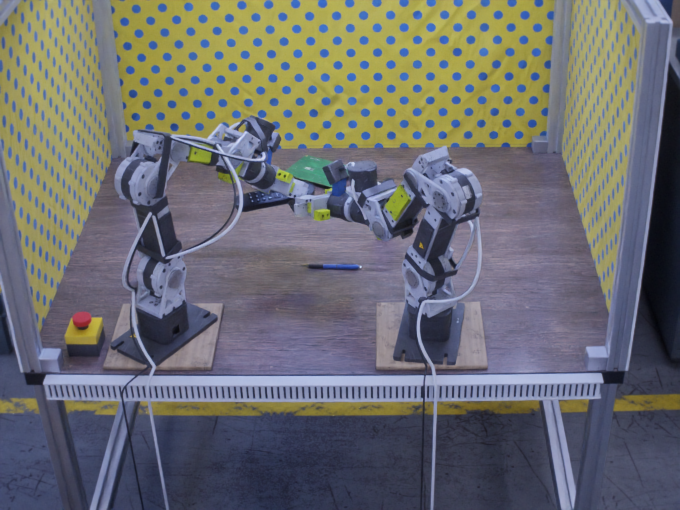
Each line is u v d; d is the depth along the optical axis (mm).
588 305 2453
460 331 2351
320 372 2281
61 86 2585
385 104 3038
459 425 3339
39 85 2411
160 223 2209
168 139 2145
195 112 3063
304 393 2268
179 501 3093
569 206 2817
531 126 3062
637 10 1920
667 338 3527
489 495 3086
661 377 3496
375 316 2439
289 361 2313
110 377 2284
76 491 2492
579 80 2752
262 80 3008
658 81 1911
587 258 2612
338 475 3172
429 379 2258
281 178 2472
